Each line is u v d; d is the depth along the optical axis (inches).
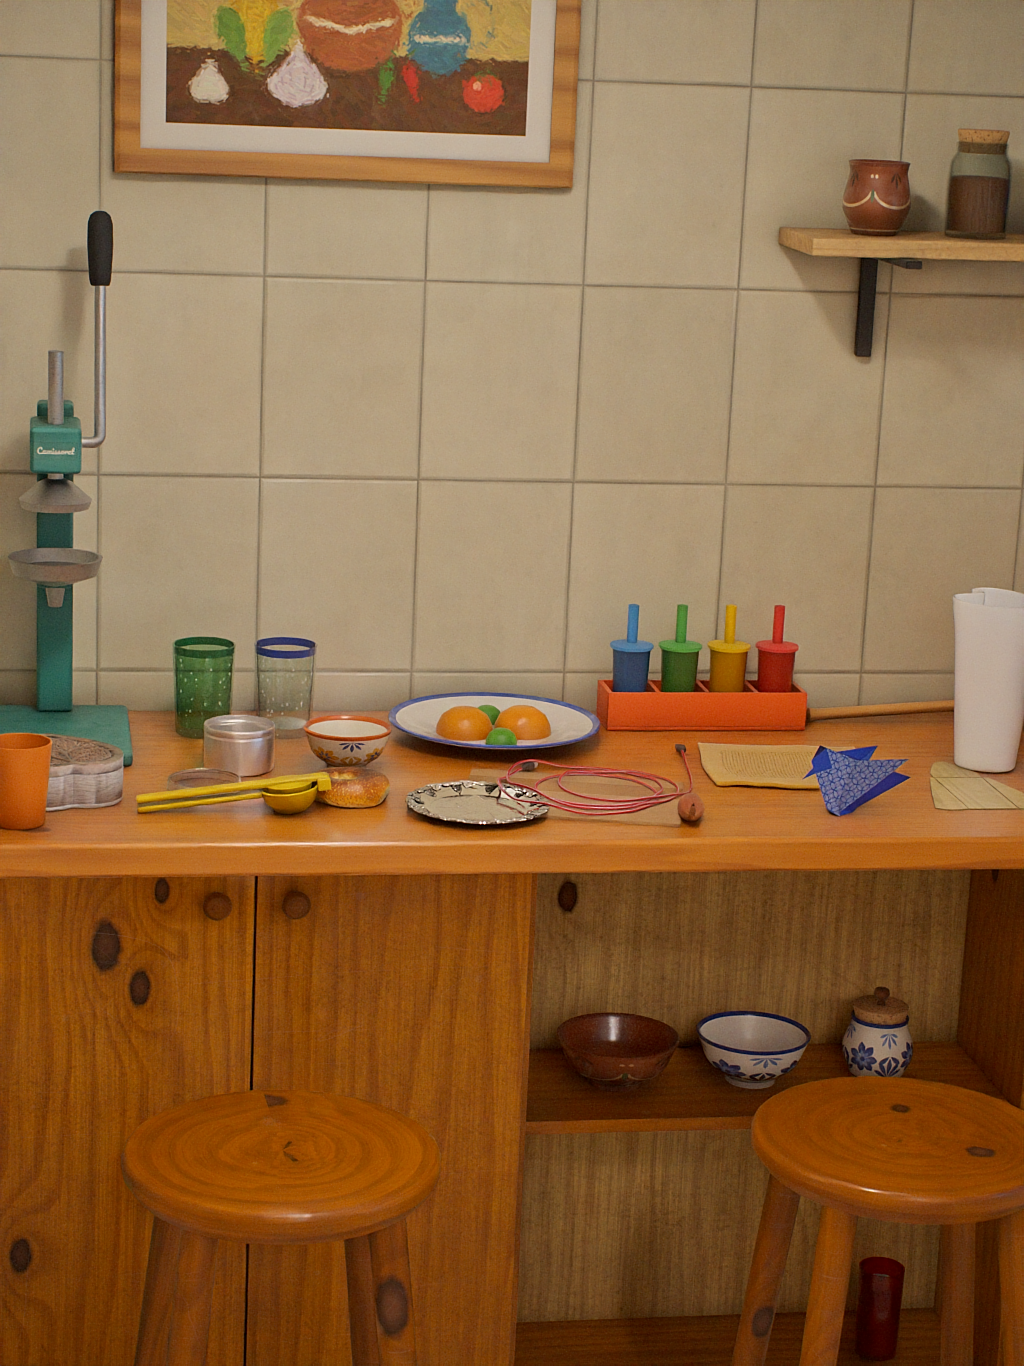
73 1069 129.21
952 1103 119.86
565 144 133.26
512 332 135.81
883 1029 140.71
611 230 135.38
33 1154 129.91
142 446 134.18
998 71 136.64
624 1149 146.87
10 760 115.74
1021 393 140.93
